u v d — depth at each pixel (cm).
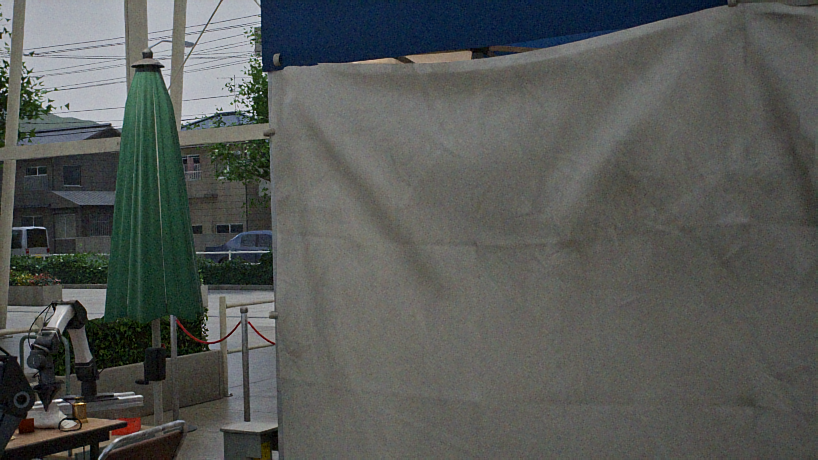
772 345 270.1
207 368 902.6
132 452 358.0
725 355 277.0
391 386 327.2
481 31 312.3
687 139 279.1
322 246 338.0
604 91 292.6
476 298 311.9
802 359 265.8
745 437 274.8
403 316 323.8
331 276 336.1
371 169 326.3
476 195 310.2
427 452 322.0
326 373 340.1
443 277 315.3
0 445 244.7
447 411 317.6
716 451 278.3
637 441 288.6
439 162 316.1
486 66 309.4
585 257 296.0
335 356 335.1
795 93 263.0
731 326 276.1
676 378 282.6
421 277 320.8
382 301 327.7
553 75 299.5
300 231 347.9
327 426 341.2
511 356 306.7
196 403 890.2
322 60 340.4
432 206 317.9
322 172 339.2
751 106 271.8
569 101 297.2
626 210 289.6
